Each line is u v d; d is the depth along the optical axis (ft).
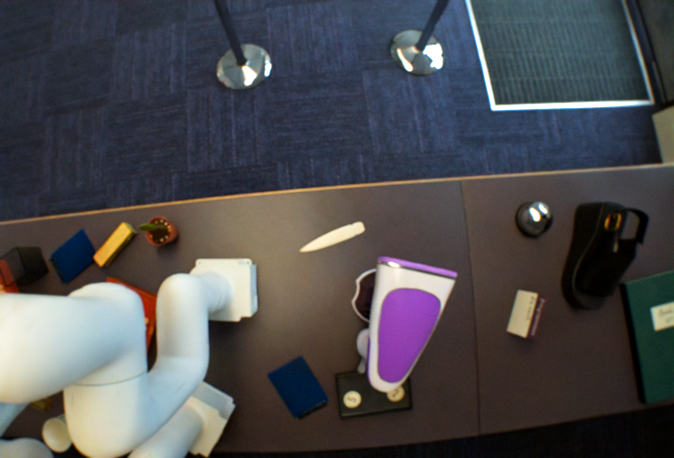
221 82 5.719
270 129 5.558
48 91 6.048
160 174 5.648
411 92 5.426
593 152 5.062
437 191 2.347
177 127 5.705
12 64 6.214
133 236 2.502
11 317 0.596
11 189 5.912
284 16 5.753
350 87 5.518
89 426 0.807
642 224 1.834
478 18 5.441
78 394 0.814
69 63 6.067
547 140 5.154
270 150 5.524
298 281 2.371
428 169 5.285
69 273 2.496
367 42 5.575
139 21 6.013
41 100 6.043
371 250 2.349
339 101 5.510
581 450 4.617
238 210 2.451
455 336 2.241
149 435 0.951
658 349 2.029
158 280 2.454
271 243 2.410
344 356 2.295
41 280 2.540
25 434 2.431
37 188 5.856
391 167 5.338
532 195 2.282
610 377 2.100
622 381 2.088
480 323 2.233
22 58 6.203
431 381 2.224
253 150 5.548
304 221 2.406
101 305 0.811
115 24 6.059
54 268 2.506
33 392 0.597
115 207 5.667
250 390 2.324
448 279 1.480
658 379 2.008
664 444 4.484
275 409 2.296
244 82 5.590
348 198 2.395
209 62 5.780
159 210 2.503
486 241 2.283
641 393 2.034
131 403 0.877
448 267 2.291
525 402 2.145
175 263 2.454
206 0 5.928
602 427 4.621
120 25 6.045
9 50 6.262
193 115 5.701
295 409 2.260
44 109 6.014
